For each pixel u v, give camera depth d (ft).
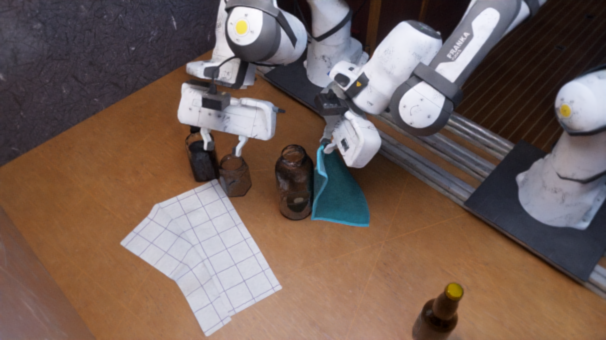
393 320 3.039
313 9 3.854
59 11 3.629
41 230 3.545
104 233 3.519
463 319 3.037
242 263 3.328
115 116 4.382
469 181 3.800
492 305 3.097
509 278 3.225
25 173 3.928
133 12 4.114
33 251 3.388
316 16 3.893
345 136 2.883
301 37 2.662
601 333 2.963
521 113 8.121
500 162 3.734
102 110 4.441
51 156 4.053
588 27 9.851
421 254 3.360
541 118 8.031
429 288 3.184
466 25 2.144
